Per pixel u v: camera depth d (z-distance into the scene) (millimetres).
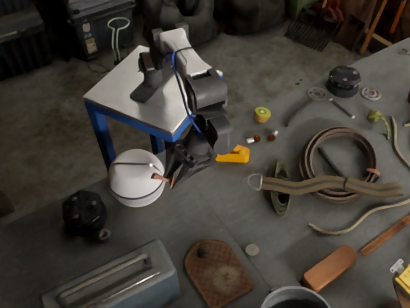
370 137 1229
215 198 1093
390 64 1470
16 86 2918
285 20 3391
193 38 3025
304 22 3271
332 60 3035
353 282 926
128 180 985
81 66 3056
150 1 2962
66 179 2336
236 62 3040
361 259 964
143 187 994
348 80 1319
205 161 931
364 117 1287
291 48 3147
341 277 935
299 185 1070
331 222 1035
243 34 3291
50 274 957
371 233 1010
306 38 3193
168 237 1018
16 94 2858
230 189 1112
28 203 2228
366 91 1365
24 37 2770
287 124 1256
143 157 1026
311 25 3241
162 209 1074
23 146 2518
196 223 1043
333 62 3018
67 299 761
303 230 1021
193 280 936
